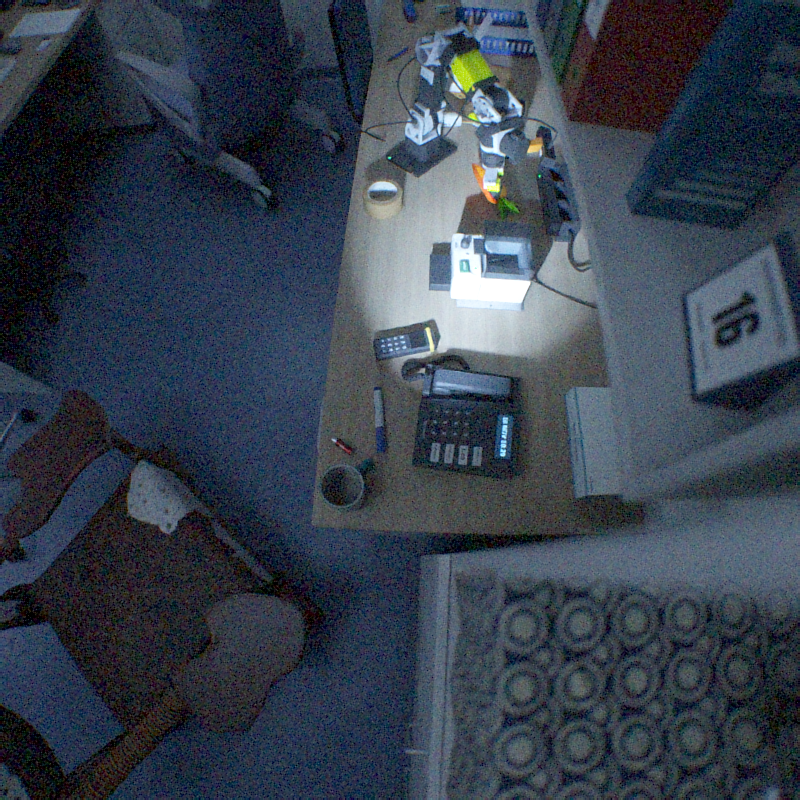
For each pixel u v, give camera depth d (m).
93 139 2.374
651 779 0.258
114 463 1.615
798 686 0.275
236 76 1.583
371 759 1.241
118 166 2.263
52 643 1.360
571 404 0.843
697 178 0.404
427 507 0.817
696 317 0.401
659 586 0.111
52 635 1.370
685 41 0.413
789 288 0.299
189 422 1.674
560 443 0.856
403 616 1.416
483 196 1.094
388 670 1.351
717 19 0.389
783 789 0.252
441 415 0.846
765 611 0.297
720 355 0.360
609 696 0.281
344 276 1.005
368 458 0.776
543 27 0.624
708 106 0.327
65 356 1.798
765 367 0.310
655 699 0.278
